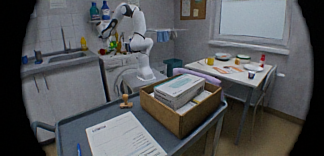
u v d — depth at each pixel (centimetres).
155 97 57.9
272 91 167.1
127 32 216.2
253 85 103.0
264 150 119.3
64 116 129.2
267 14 161.0
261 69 134.4
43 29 137.4
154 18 245.0
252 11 174.9
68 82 125.9
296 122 145.6
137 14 112.4
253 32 181.2
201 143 136.2
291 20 139.7
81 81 134.8
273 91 166.1
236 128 153.8
